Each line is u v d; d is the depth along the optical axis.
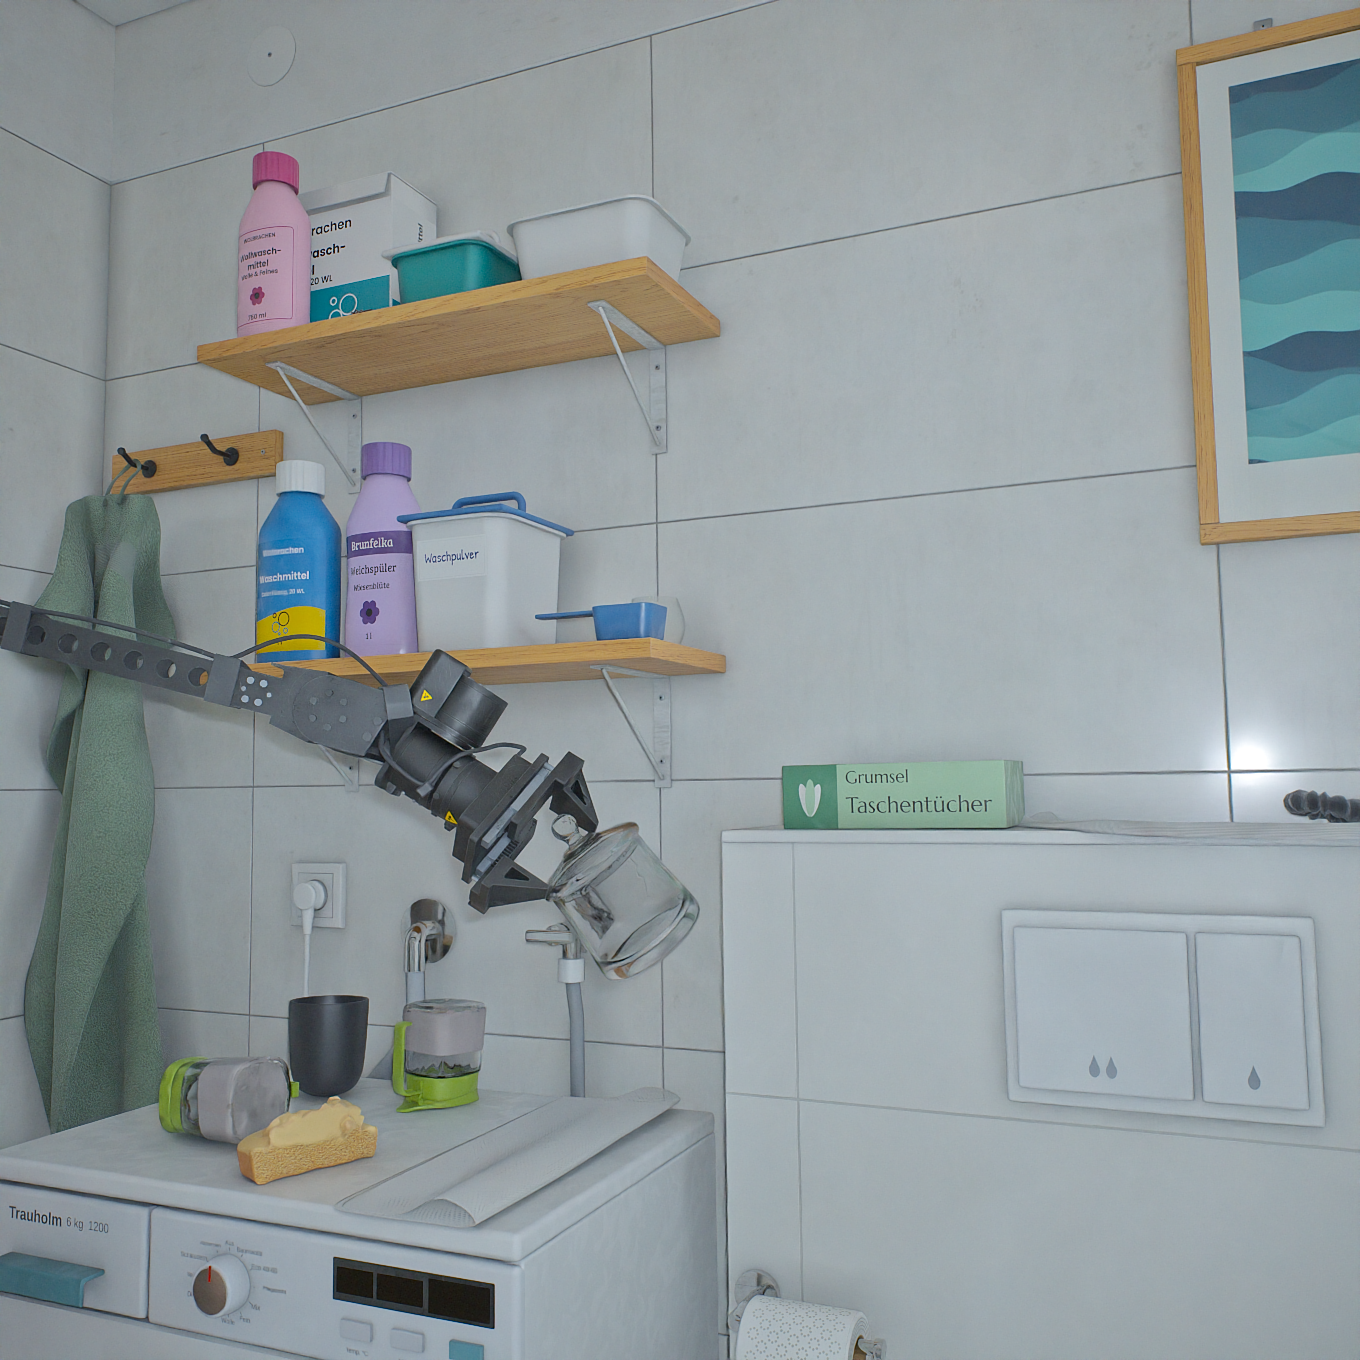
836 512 1.387
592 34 1.571
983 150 1.350
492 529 1.363
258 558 1.557
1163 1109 1.040
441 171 1.640
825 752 1.371
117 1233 1.132
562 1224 1.033
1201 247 1.236
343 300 1.557
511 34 1.621
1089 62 1.312
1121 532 1.264
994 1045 1.111
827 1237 1.158
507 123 1.603
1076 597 1.277
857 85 1.414
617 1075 1.442
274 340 1.471
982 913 1.124
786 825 1.236
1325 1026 1.008
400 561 1.471
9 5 1.750
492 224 1.601
